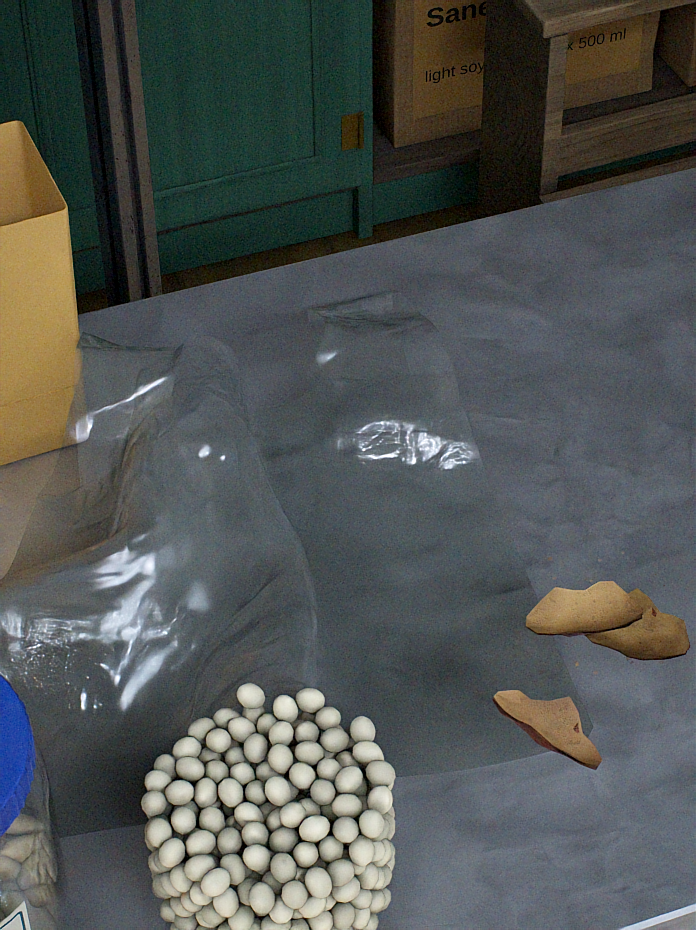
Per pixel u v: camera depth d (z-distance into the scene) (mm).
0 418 1120
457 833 969
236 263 2589
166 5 2262
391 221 2646
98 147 1868
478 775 993
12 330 1081
